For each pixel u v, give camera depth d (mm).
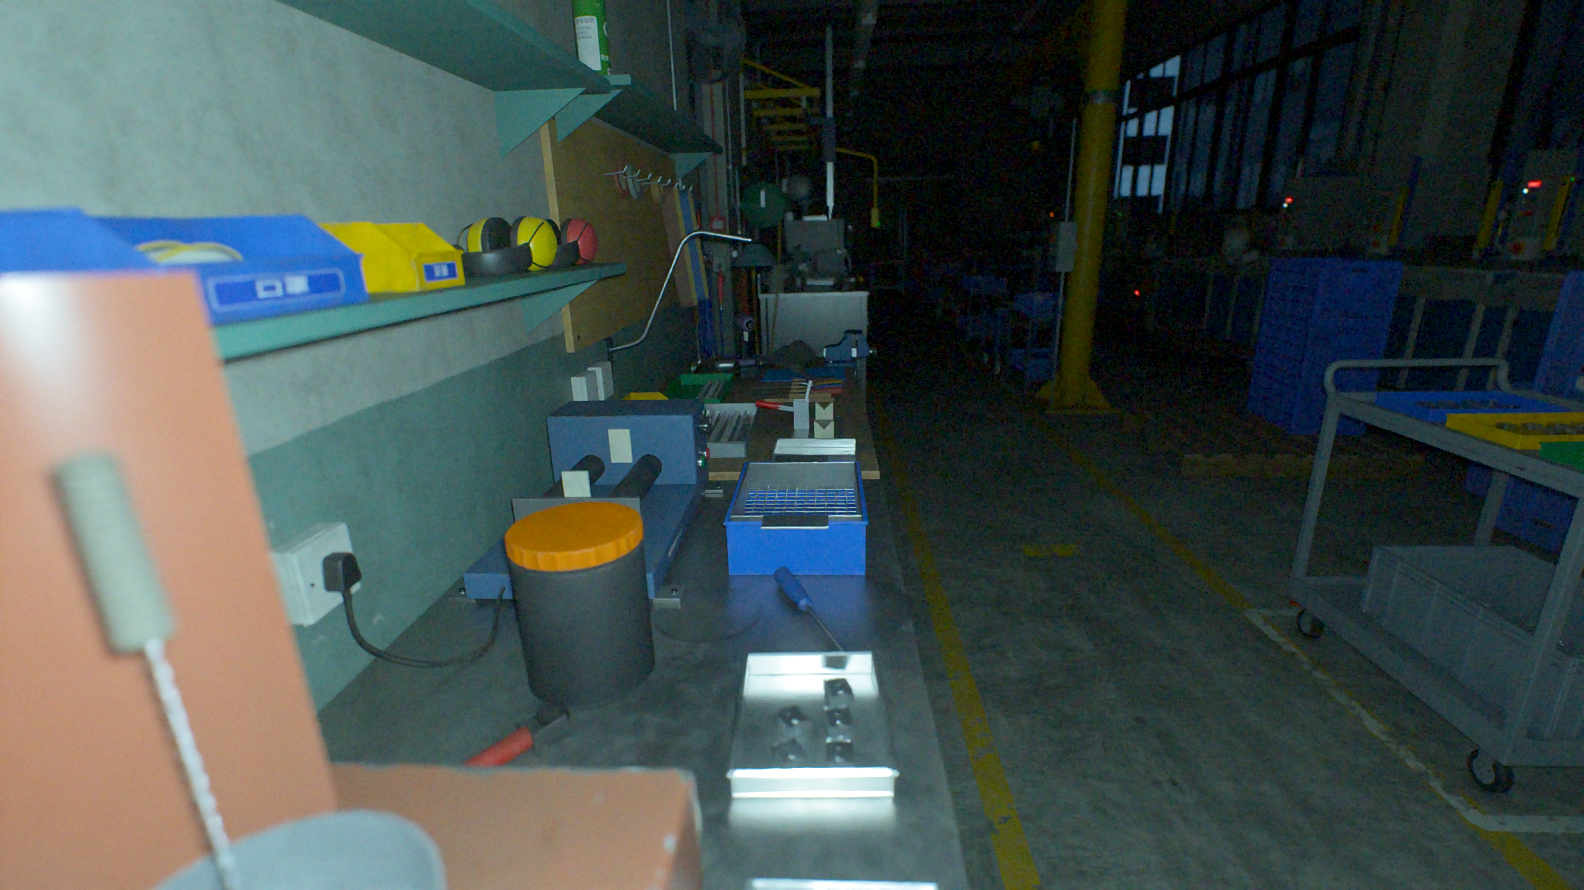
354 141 889
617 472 1353
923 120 18262
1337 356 4013
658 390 2427
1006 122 15579
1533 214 3953
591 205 1722
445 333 1096
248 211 725
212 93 684
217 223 628
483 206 1221
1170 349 7339
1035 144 6334
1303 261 4065
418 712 803
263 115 745
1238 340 6706
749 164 5463
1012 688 2160
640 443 1333
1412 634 2010
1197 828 1645
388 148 958
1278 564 2887
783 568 1059
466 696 828
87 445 294
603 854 408
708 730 761
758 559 1093
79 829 306
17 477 279
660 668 872
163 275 292
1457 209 5067
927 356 7750
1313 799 1718
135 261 442
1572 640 1931
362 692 841
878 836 622
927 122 16547
